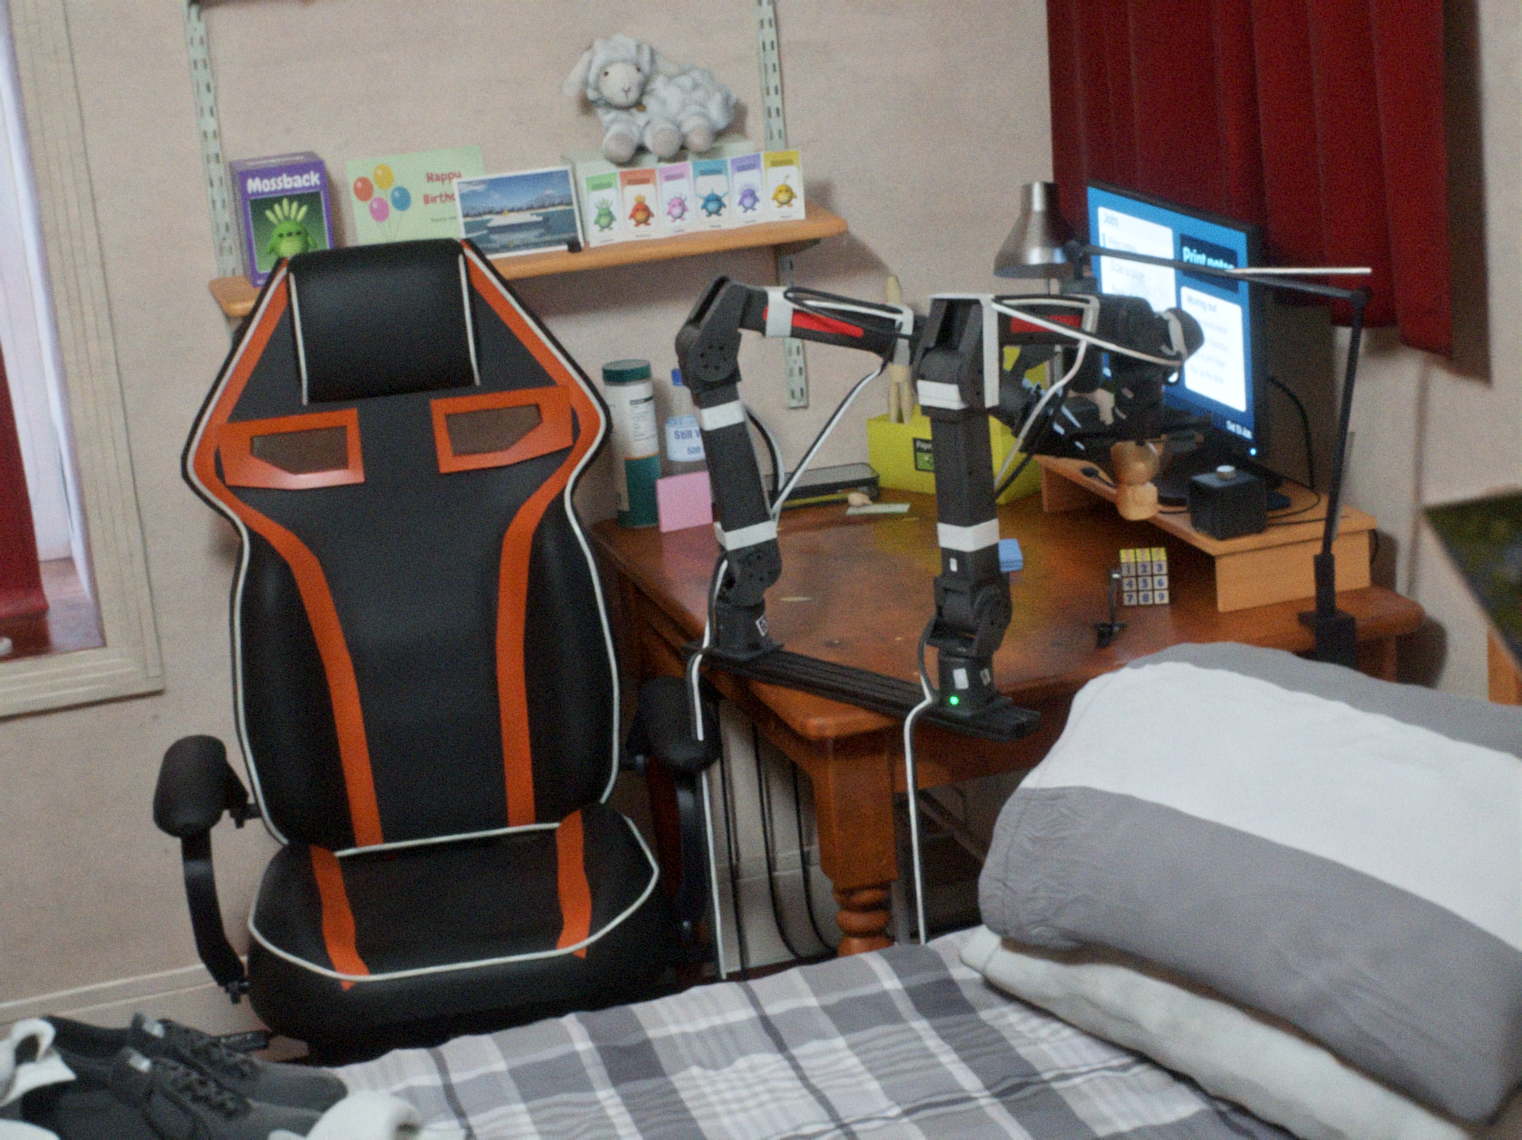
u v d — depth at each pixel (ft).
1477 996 8.507
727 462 11.630
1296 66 12.132
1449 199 11.588
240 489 12.838
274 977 11.715
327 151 13.695
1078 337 10.566
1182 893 9.317
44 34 13.142
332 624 12.900
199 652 14.059
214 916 11.849
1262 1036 9.211
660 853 14.566
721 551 11.871
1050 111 14.546
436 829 13.040
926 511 13.986
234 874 14.363
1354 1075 8.898
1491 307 11.418
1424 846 8.746
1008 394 11.768
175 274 13.618
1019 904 9.961
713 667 11.931
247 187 13.208
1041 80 14.660
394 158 13.787
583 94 13.991
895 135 14.500
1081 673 11.533
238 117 13.539
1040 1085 9.700
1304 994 8.895
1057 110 14.512
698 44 14.101
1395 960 8.673
